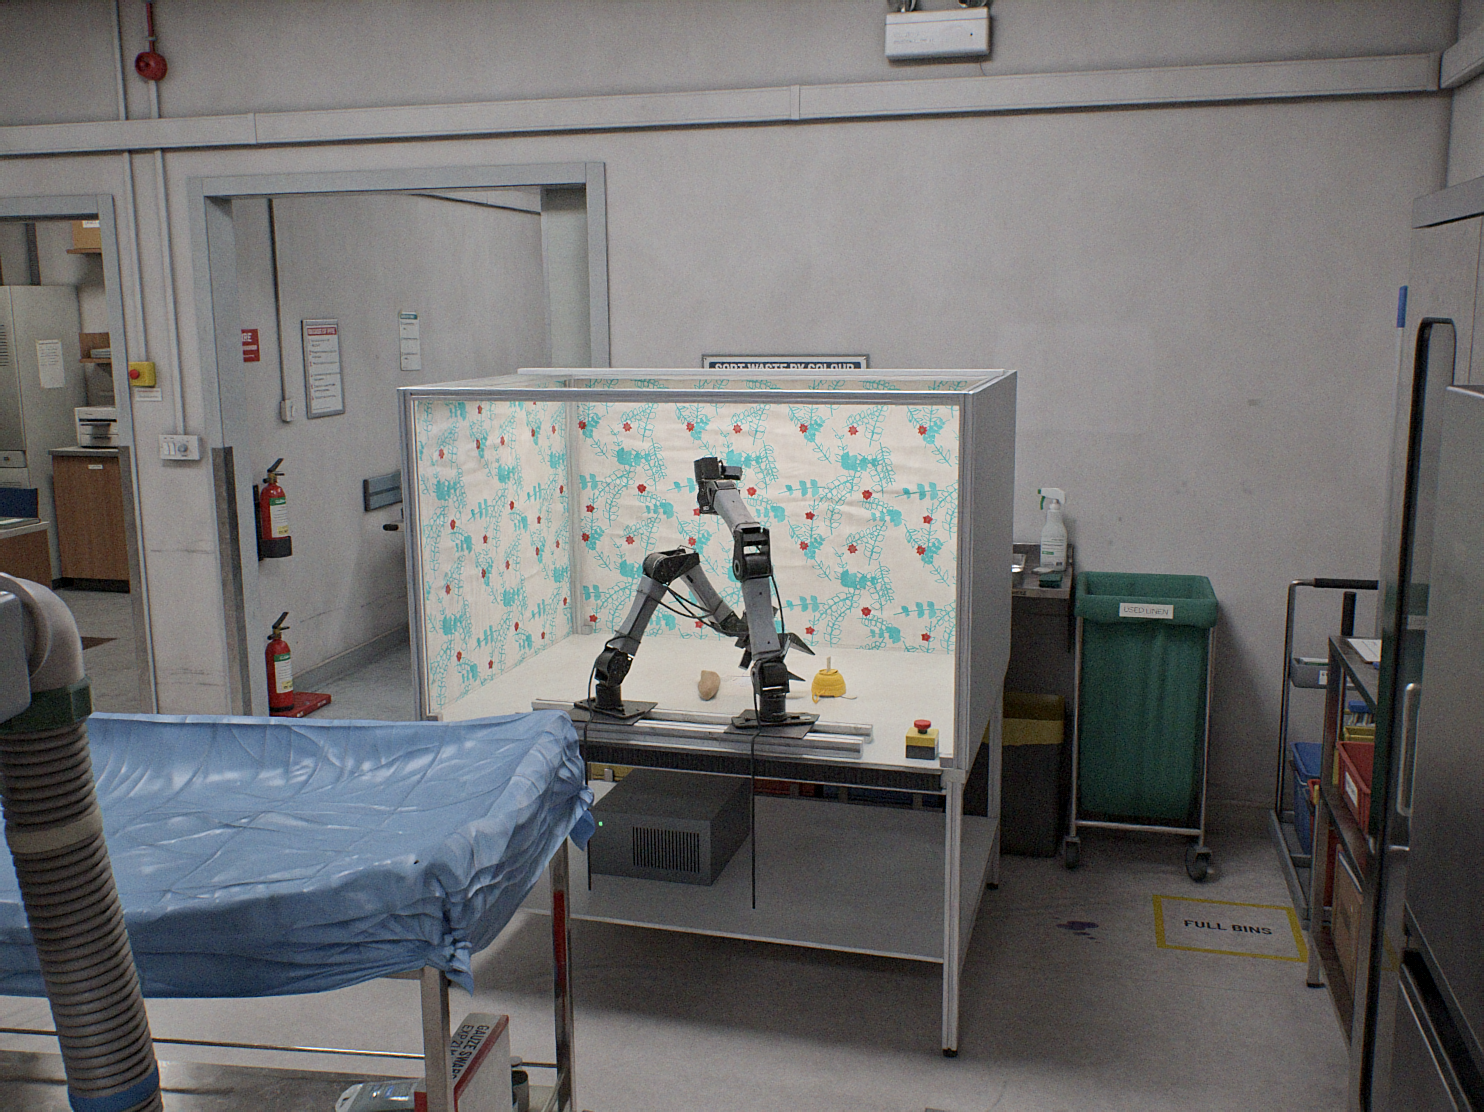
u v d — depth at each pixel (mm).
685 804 3700
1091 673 4150
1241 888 4106
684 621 4289
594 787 4363
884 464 4028
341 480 6545
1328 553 4316
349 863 2005
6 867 2121
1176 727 4109
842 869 3709
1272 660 4414
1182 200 4246
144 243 5188
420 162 4854
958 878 3118
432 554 3479
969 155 4382
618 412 4231
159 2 5001
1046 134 4312
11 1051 2778
